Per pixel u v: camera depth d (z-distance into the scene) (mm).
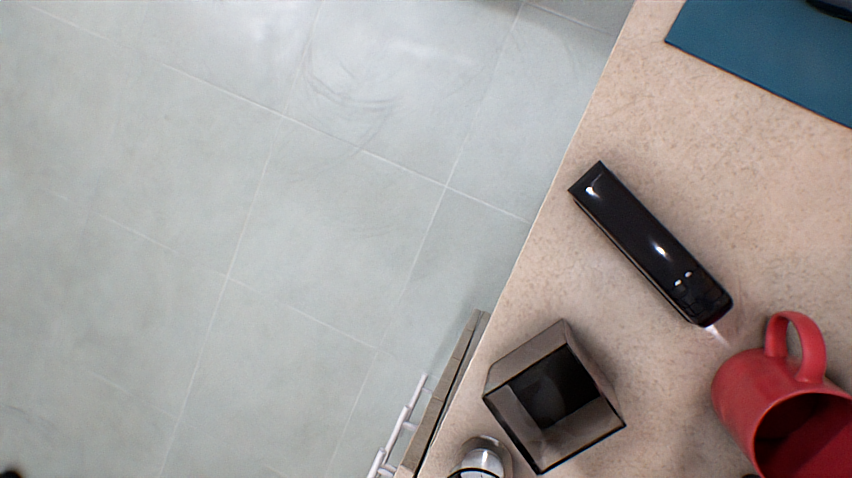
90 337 1515
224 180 1375
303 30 1286
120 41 1379
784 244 468
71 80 1421
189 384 1473
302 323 1385
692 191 477
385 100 1270
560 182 497
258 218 1370
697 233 480
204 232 1404
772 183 464
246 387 1441
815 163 455
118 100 1402
